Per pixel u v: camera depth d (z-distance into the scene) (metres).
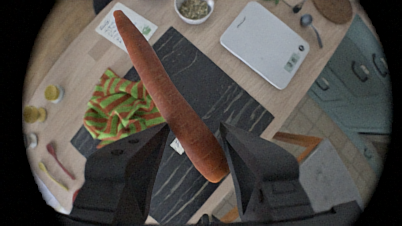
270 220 0.060
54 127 0.390
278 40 0.431
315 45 0.460
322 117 1.405
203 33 0.435
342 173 0.424
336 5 0.466
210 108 0.424
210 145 0.125
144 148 0.088
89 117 0.359
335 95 1.061
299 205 0.062
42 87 0.392
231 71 0.435
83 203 0.056
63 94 0.392
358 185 1.406
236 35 0.423
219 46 0.436
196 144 0.123
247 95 0.433
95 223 0.053
